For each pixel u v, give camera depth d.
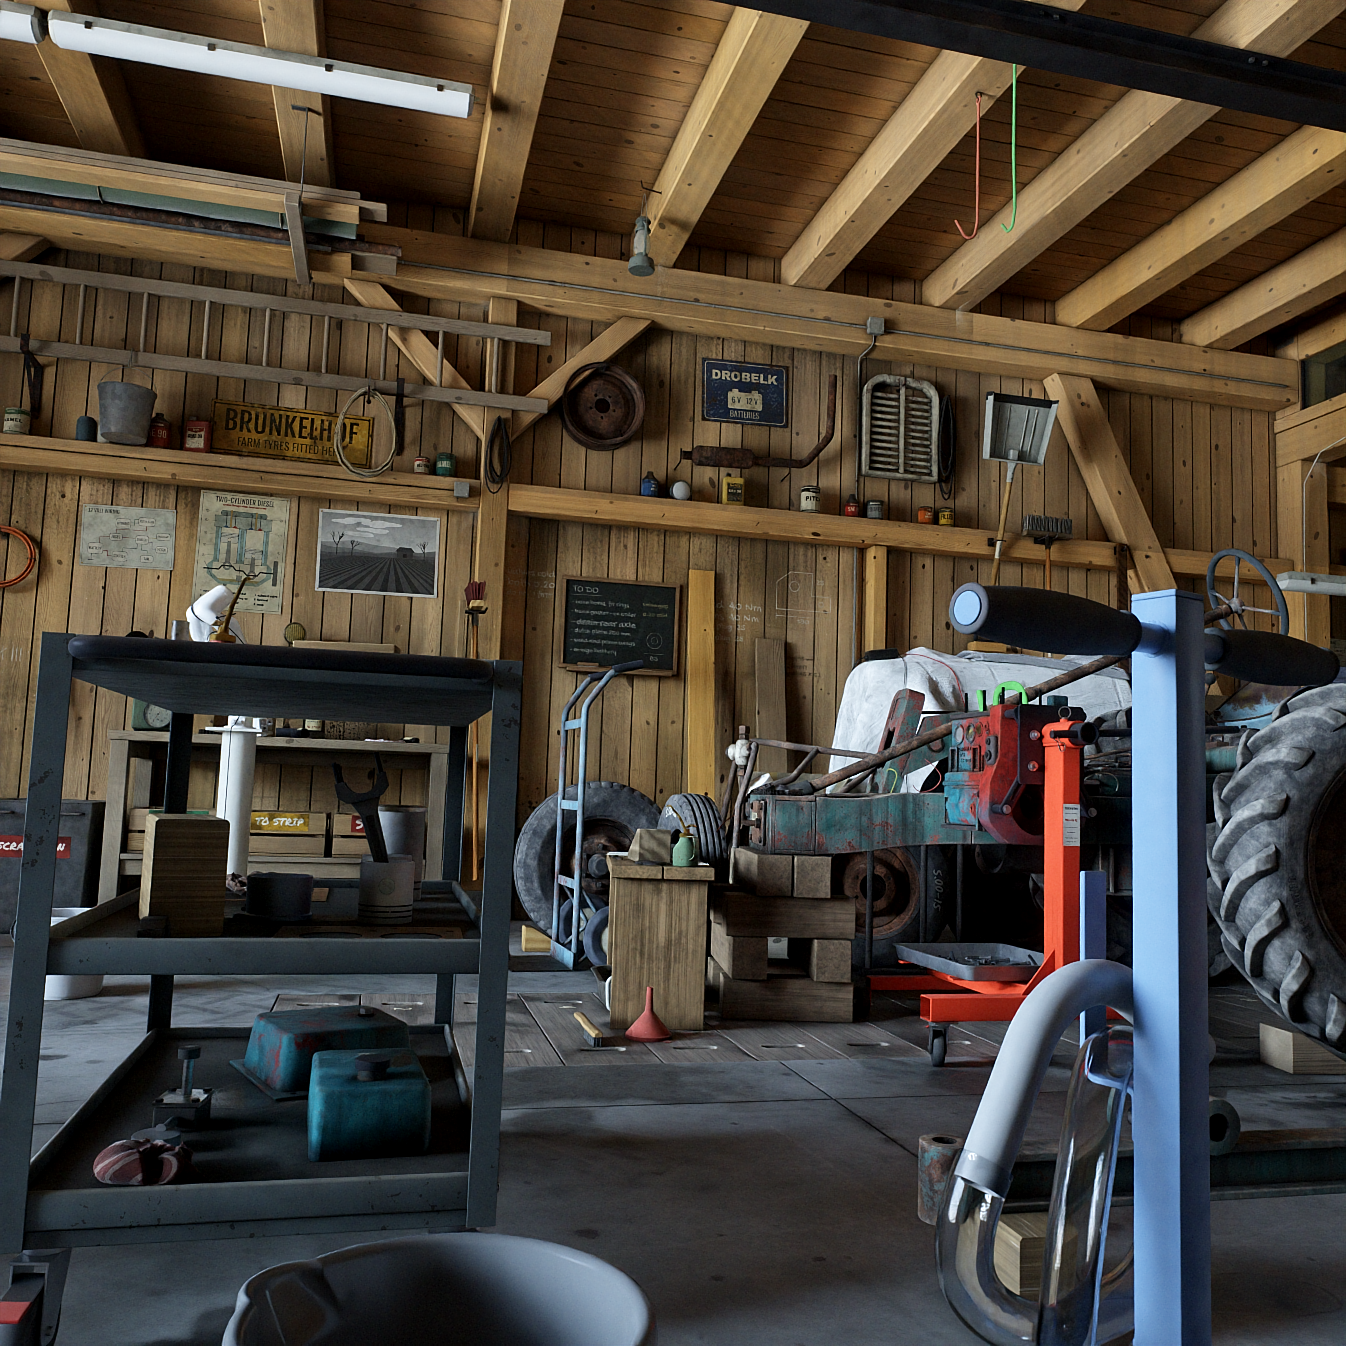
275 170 5.779
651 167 5.626
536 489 5.940
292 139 5.060
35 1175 1.376
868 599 6.443
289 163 5.258
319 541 5.782
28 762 5.375
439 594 5.908
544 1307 1.073
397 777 5.779
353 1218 1.361
